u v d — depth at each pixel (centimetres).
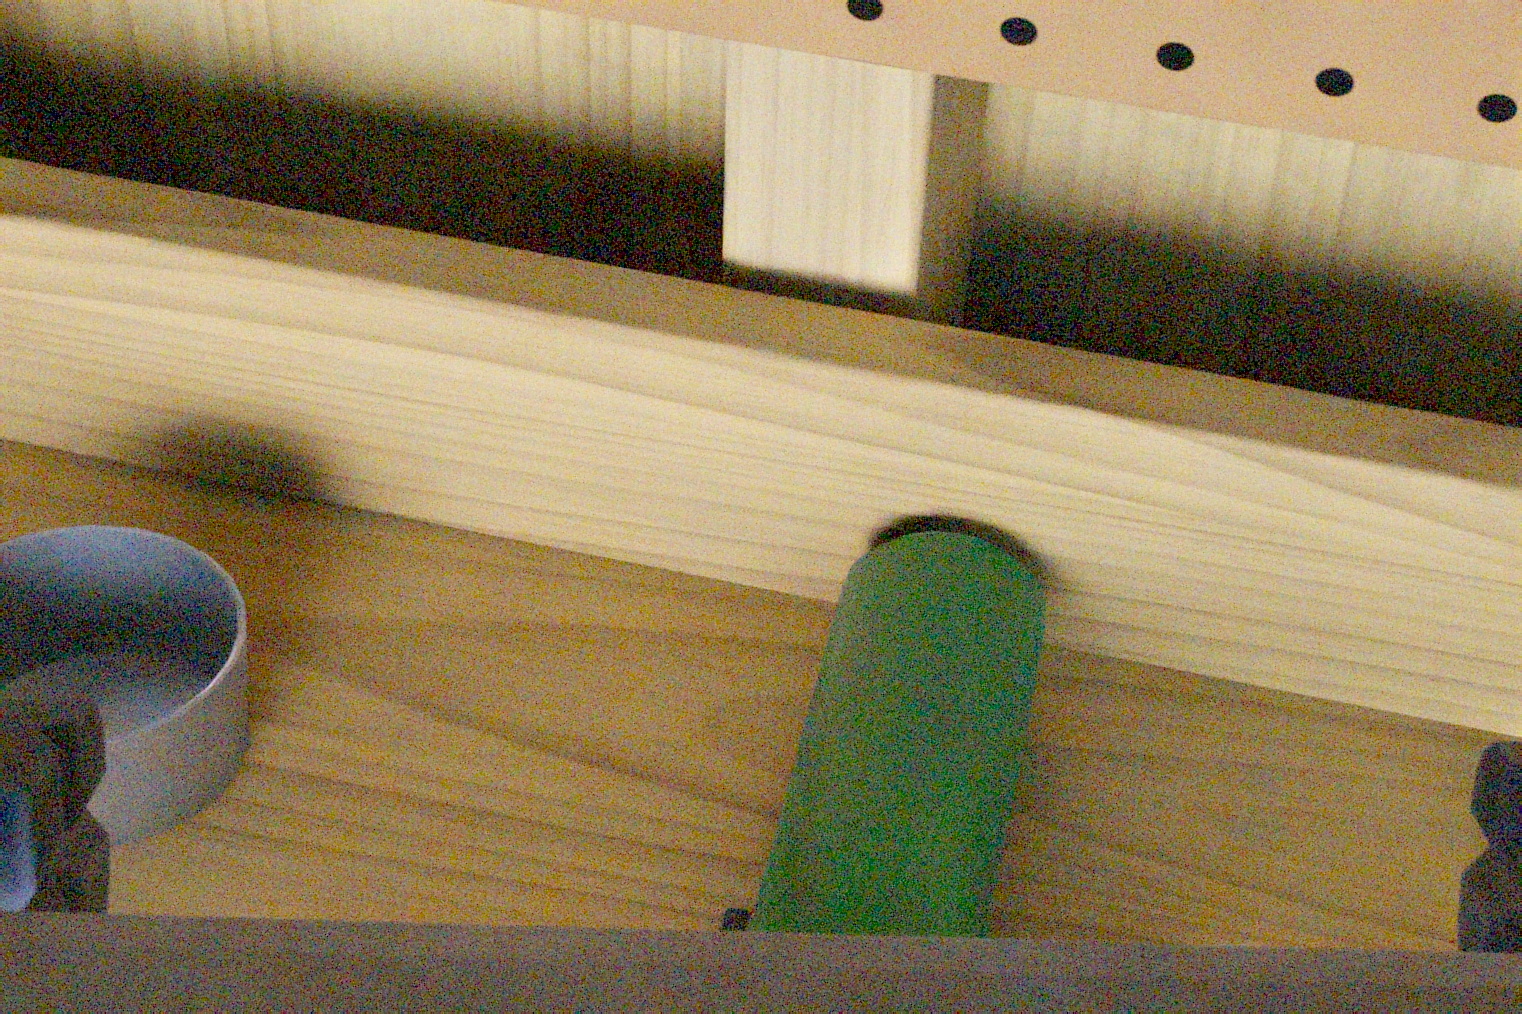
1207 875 53.6
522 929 12.2
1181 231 60.5
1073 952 12.1
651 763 55.3
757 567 58.3
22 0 64.2
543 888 53.0
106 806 52.2
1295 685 56.7
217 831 53.8
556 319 54.6
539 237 65.4
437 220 65.8
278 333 56.8
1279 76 47.1
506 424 57.1
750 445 55.7
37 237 56.6
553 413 56.5
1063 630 57.3
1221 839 54.2
